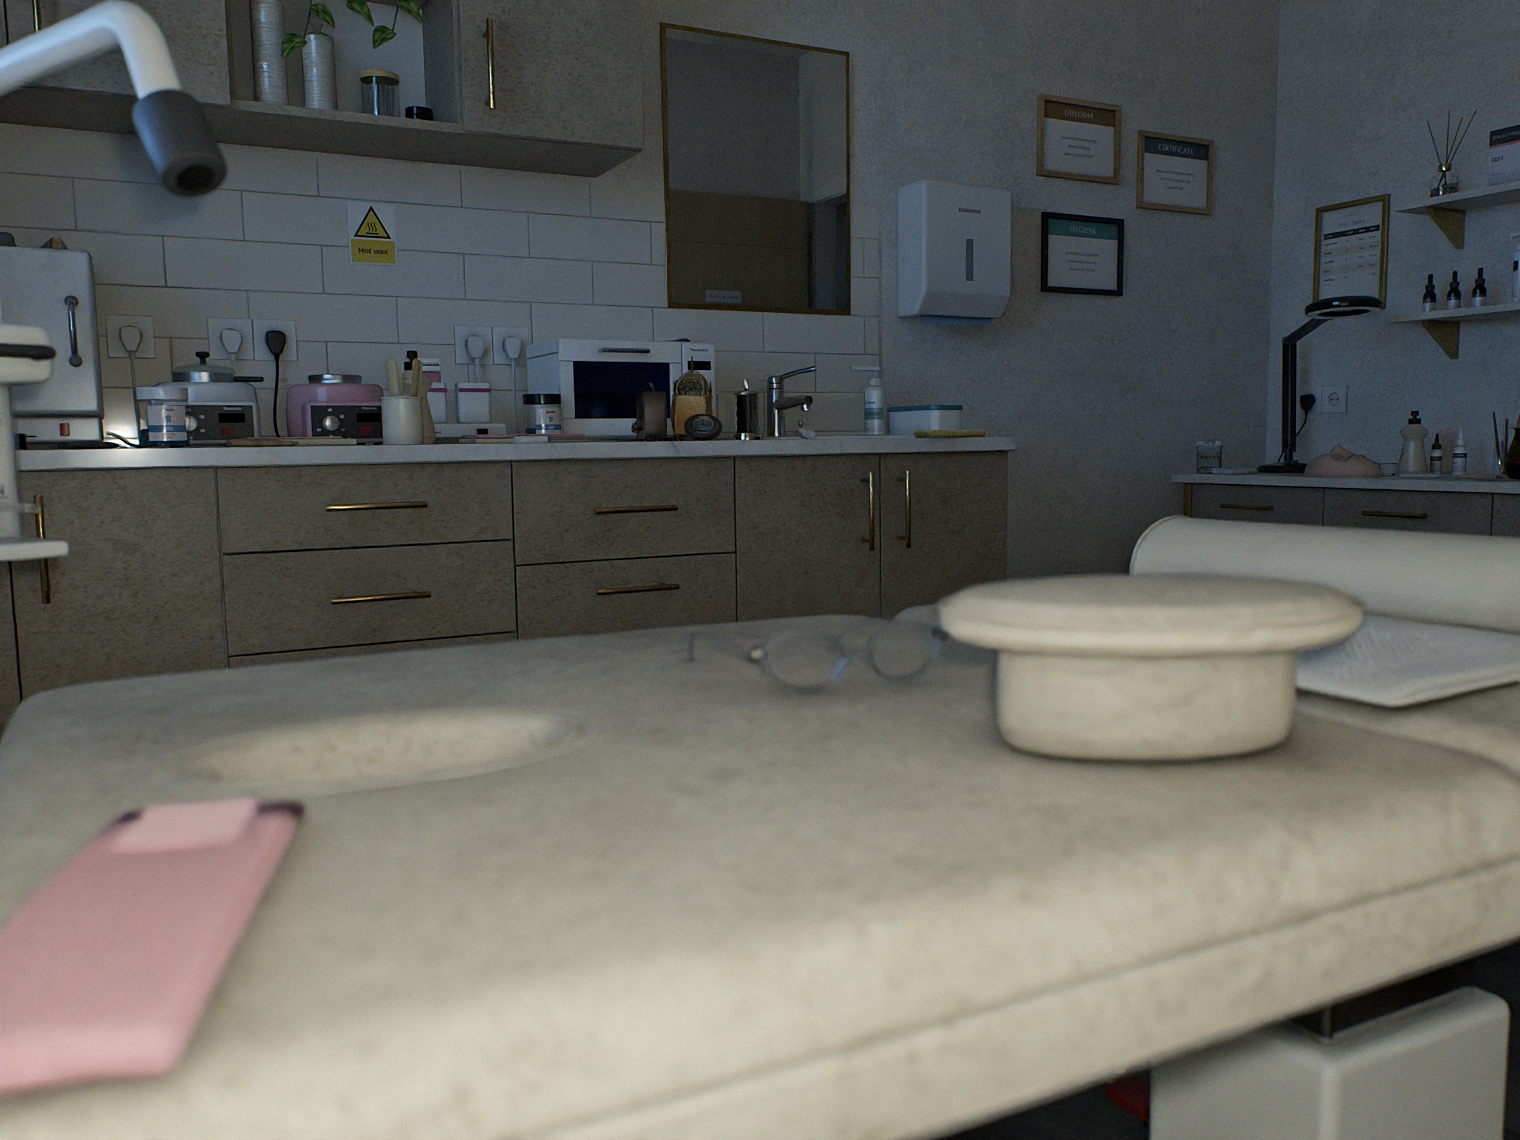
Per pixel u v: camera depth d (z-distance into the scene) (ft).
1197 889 1.496
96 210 7.792
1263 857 1.563
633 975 1.194
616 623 7.813
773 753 1.977
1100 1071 1.427
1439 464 10.948
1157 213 12.029
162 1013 1.001
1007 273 10.711
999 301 10.740
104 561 6.428
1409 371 11.551
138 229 7.912
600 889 1.398
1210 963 1.487
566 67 8.125
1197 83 12.118
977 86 10.897
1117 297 11.887
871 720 2.207
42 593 6.190
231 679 2.713
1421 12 11.223
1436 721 2.193
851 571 8.608
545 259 9.180
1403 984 3.070
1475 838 1.741
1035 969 1.366
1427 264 11.326
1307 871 1.580
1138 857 1.506
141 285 7.949
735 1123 1.188
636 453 7.700
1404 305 11.553
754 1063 1.200
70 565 6.357
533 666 2.766
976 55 10.861
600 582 7.737
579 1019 1.141
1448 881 1.706
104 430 7.926
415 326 8.782
